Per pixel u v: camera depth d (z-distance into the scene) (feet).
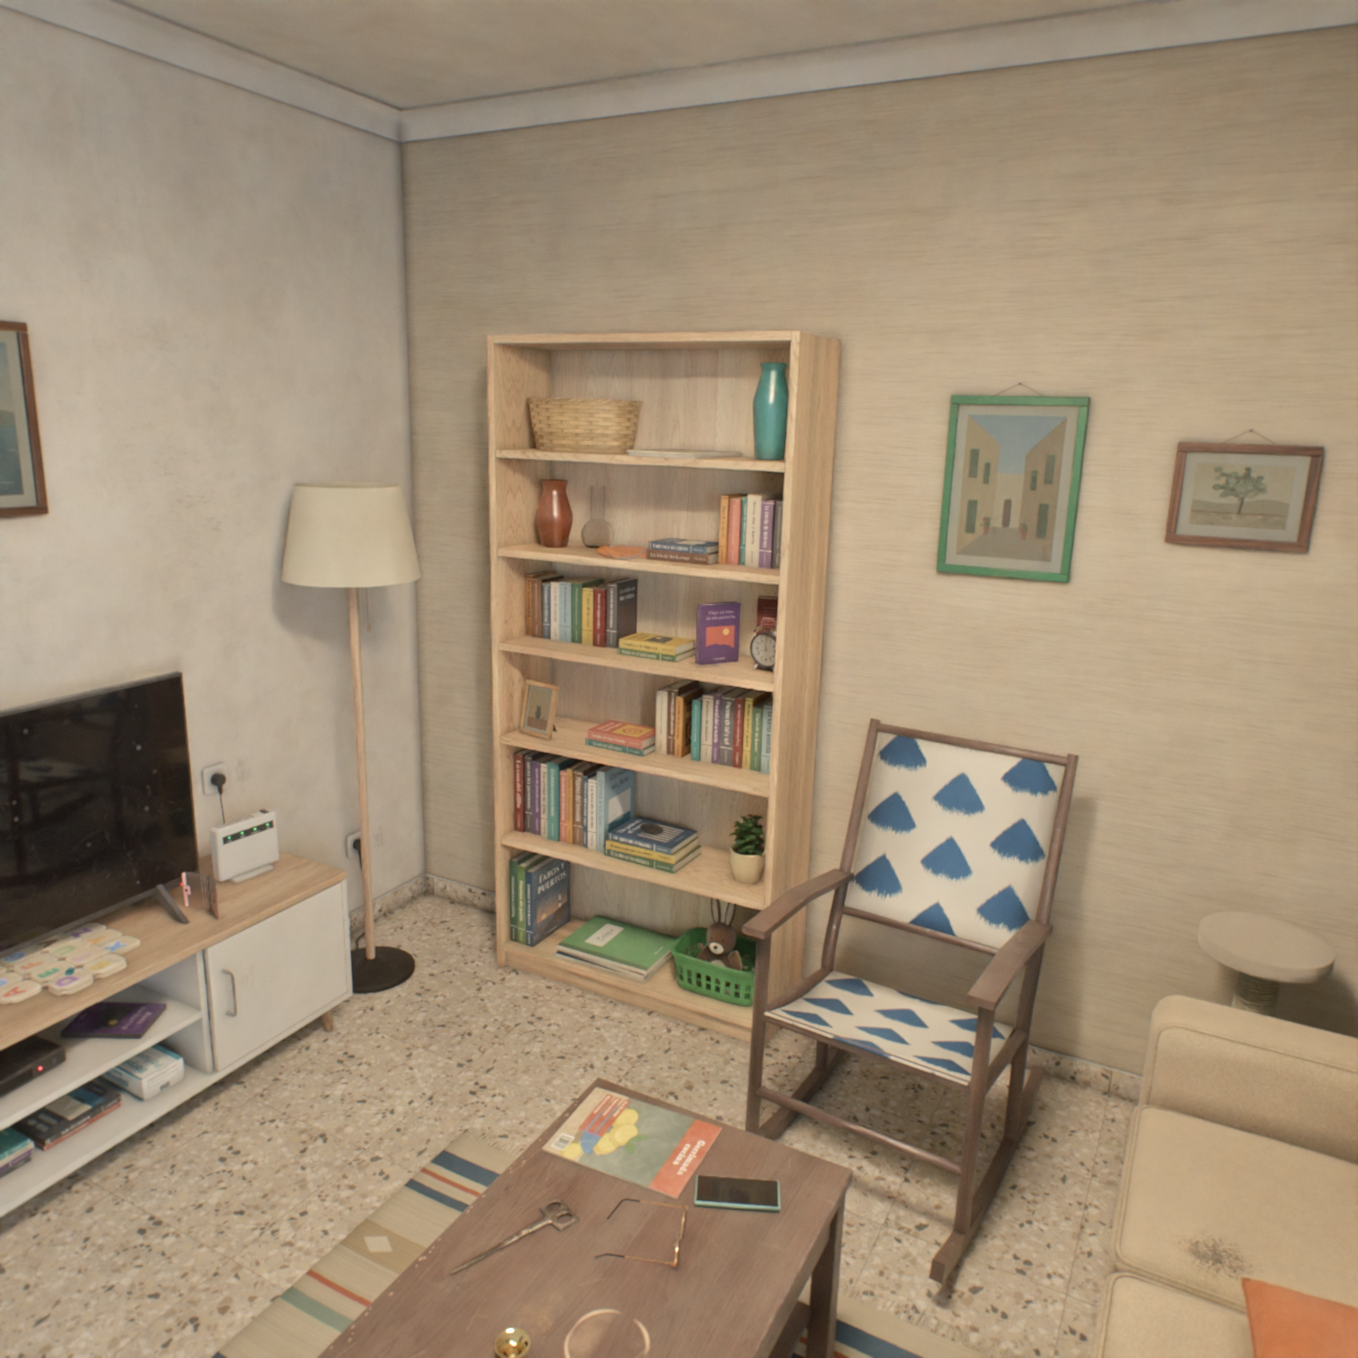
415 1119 8.913
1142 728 8.791
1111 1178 8.431
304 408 10.467
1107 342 8.338
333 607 11.167
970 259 8.694
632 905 11.596
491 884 12.626
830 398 9.259
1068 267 8.362
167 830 8.851
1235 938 8.043
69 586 8.580
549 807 10.929
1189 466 8.214
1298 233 7.613
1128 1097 9.433
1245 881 8.650
